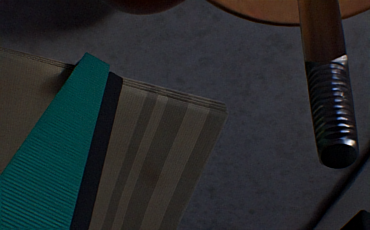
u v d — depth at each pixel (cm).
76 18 38.0
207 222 47.9
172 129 41.9
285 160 43.7
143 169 44.3
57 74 39.8
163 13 37.4
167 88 40.6
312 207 46.2
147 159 43.7
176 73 39.9
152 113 41.2
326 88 8.7
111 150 43.5
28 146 6.2
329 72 8.9
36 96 41.0
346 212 45.6
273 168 44.2
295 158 43.5
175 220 47.1
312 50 9.2
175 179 44.6
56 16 38.0
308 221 47.1
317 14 9.7
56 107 6.7
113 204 46.7
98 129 7.0
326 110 8.4
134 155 43.7
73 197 6.0
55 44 39.2
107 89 7.5
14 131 43.1
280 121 41.7
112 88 7.5
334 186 44.8
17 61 39.4
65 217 5.8
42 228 5.6
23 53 39.6
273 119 41.6
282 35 37.8
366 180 43.6
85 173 6.5
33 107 41.6
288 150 43.1
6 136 43.4
